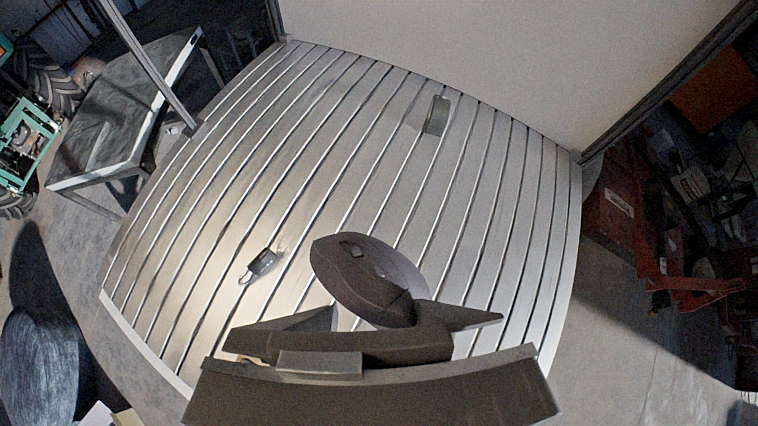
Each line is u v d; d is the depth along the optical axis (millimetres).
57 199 1258
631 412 843
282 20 630
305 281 425
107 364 864
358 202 487
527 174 535
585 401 942
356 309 144
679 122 2420
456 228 475
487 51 477
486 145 559
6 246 952
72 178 543
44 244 1076
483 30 435
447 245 462
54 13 1342
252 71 630
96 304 1006
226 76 1796
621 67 306
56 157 564
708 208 1503
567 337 1126
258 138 534
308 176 502
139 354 947
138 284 386
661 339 1048
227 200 474
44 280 960
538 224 487
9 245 968
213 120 554
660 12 169
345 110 572
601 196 1276
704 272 1001
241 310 395
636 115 338
